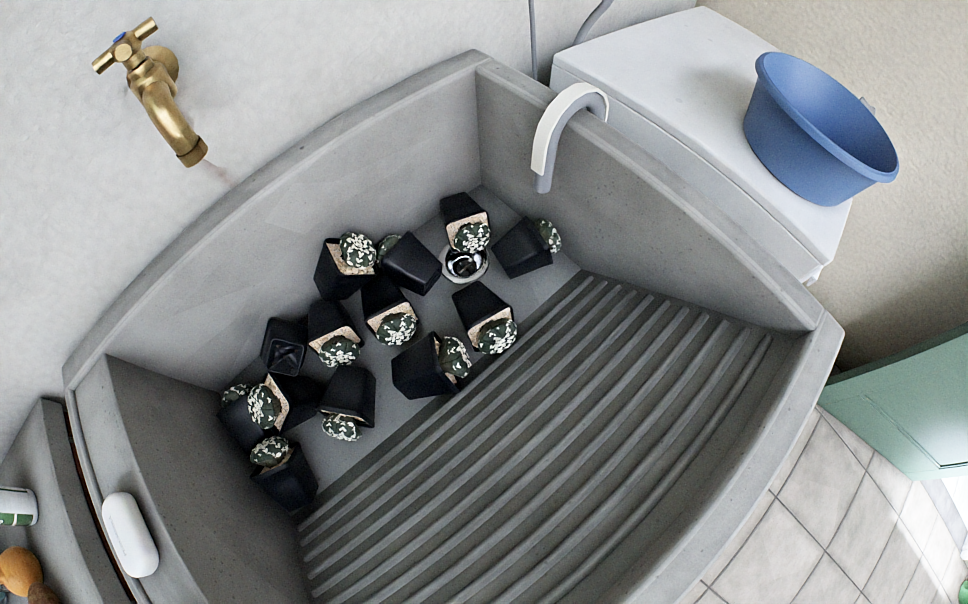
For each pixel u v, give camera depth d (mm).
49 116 137
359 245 478
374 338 541
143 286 301
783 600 785
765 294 316
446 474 394
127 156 232
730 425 288
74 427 230
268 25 257
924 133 461
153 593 180
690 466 279
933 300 641
